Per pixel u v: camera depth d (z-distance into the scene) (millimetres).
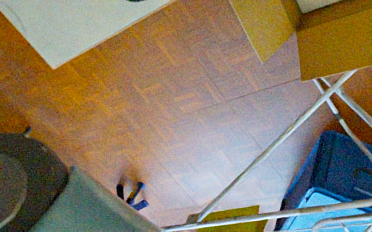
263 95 1716
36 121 2503
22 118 2540
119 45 1832
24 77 2252
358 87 1525
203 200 2396
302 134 1778
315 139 1770
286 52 1540
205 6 1539
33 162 70
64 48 832
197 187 2332
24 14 810
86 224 62
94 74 2022
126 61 1882
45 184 68
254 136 1895
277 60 1578
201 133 2017
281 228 1783
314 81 1560
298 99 1663
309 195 1532
